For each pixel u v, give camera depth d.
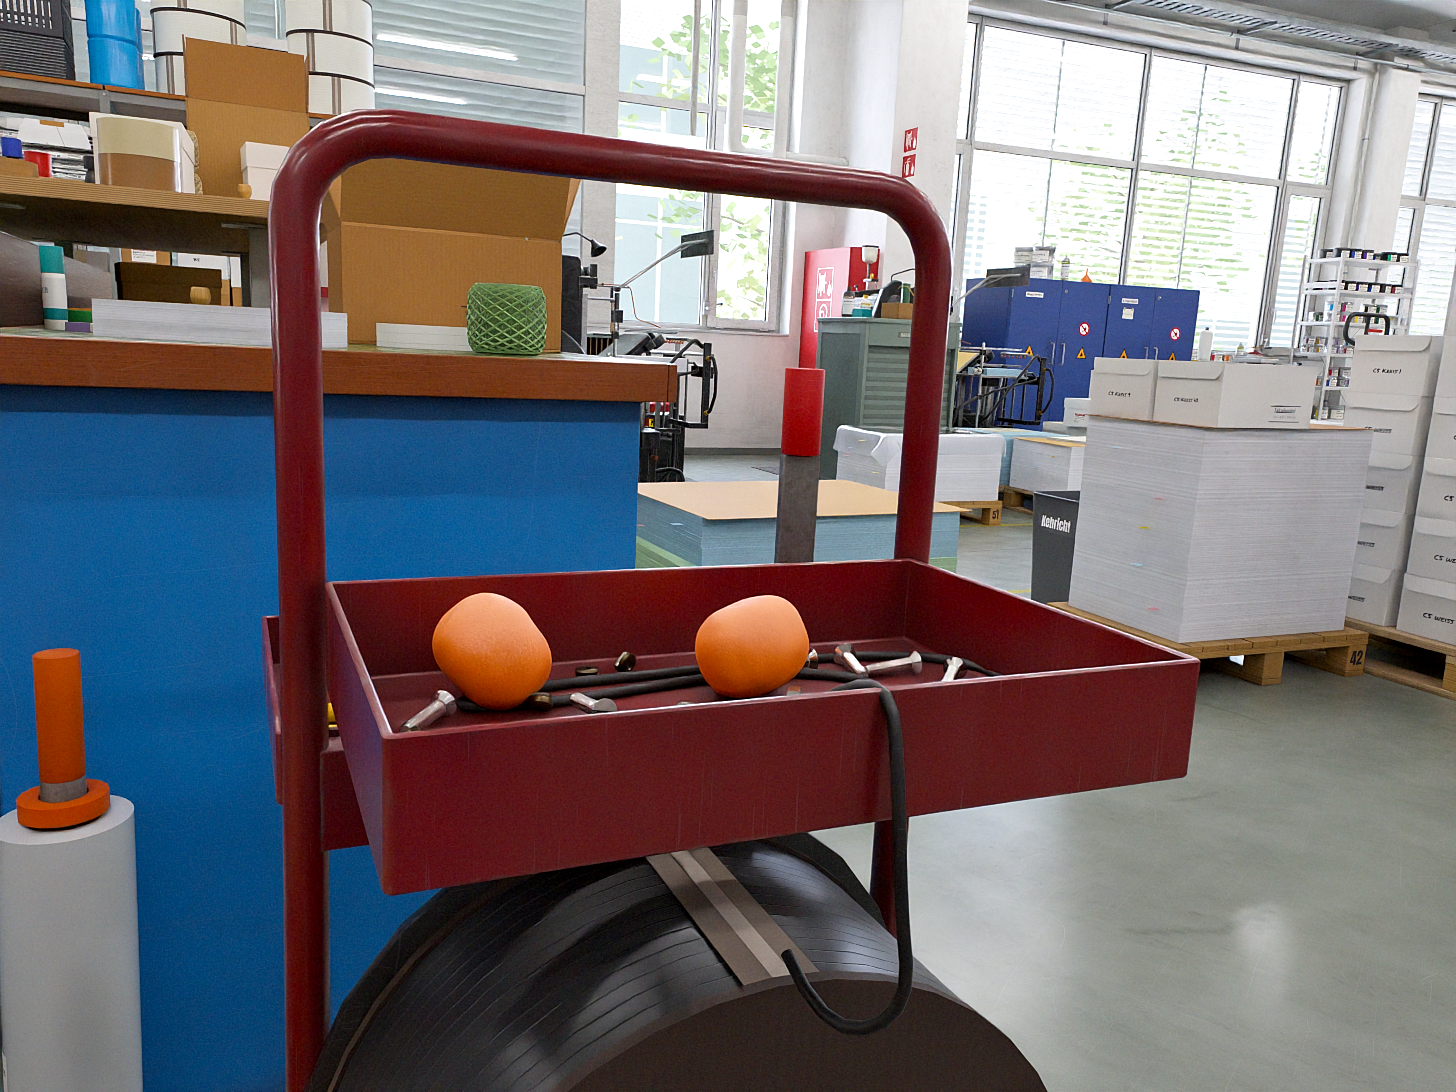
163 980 1.256
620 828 0.432
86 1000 0.981
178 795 1.226
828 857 0.782
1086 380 8.895
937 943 1.740
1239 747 2.699
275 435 0.606
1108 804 2.313
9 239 1.560
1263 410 3.069
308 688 0.627
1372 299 10.924
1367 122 11.001
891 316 6.308
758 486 3.604
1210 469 3.056
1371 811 2.356
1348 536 3.318
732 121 8.330
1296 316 10.569
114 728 1.189
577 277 5.856
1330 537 3.289
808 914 0.637
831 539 3.106
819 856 0.778
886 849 0.815
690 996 0.546
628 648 0.693
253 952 1.290
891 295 7.224
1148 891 1.947
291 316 0.590
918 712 0.479
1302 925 1.863
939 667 0.708
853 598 0.753
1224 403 3.011
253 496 1.201
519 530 1.324
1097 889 1.944
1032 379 7.521
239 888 1.270
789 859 0.732
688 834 0.444
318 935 0.656
